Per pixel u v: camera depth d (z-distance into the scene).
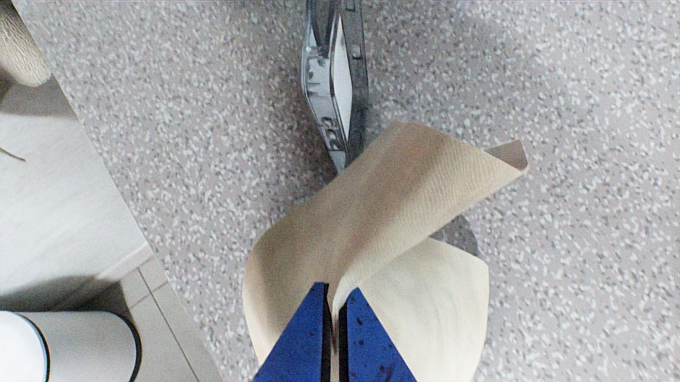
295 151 0.316
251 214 0.308
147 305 1.238
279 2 0.350
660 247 0.268
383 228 0.100
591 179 0.283
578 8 0.315
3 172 0.703
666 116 0.288
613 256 0.270
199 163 0.323
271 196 0.309
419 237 0.102
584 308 0.265
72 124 0.706
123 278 1.268
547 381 0.257
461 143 0.096
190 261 0.305
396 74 0.321
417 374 0.167
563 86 0.302
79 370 0.966
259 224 0.305
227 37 0.348
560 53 0.308
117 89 0.349
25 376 0.849
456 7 0.328
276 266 0.174
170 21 0.360
